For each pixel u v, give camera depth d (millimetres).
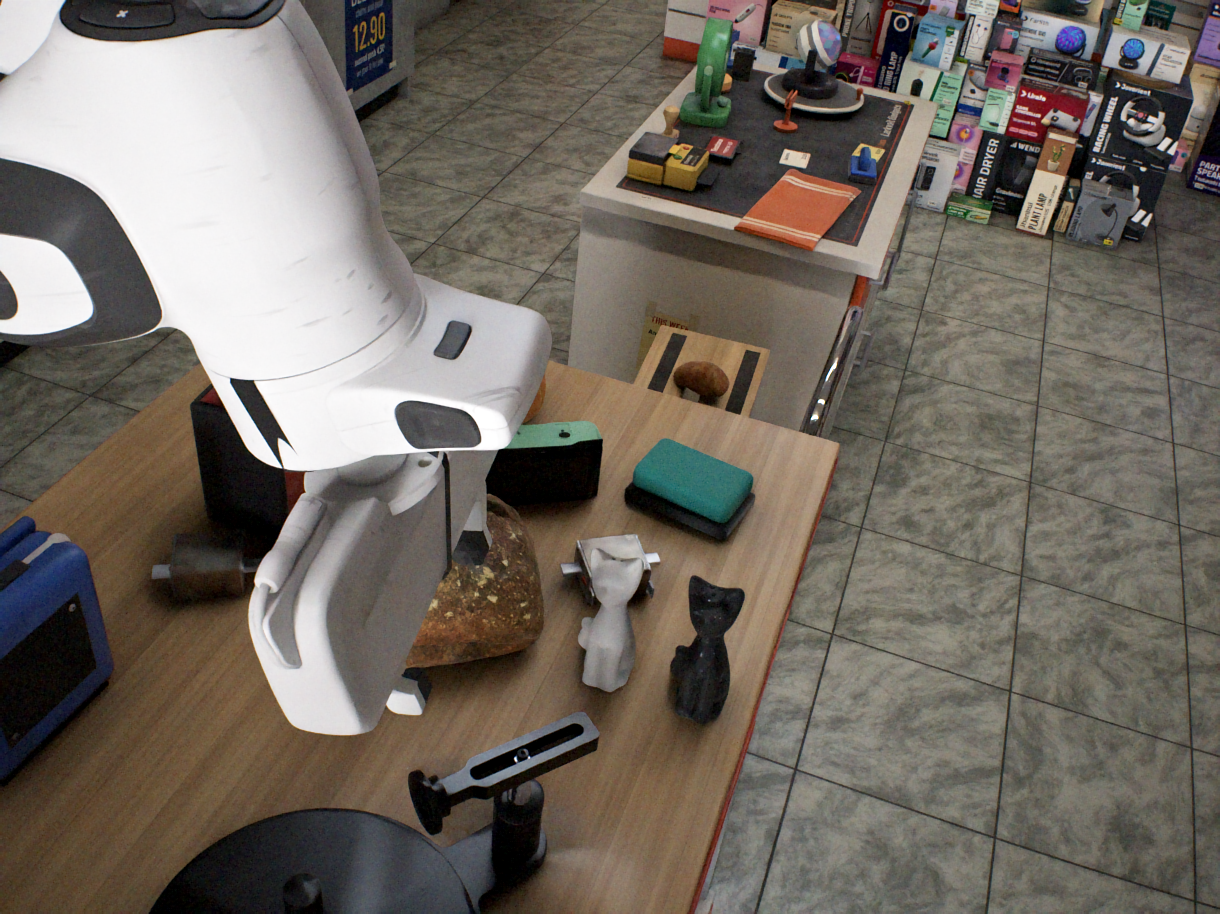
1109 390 2970
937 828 1860
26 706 709
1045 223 3628
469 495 555
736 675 857
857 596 2269
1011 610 2282
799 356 2221
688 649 806
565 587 911
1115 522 2538
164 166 361
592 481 988
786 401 2288
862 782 1918
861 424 2737
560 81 4299
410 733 786
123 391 2552
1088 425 2831
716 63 2372
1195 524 2561
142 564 886
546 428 972
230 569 852
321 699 454
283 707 464
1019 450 2718
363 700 461
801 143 2444
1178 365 3109
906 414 2789
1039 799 1924
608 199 2149
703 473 986
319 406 425
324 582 439
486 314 454
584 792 763
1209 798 1954
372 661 468
